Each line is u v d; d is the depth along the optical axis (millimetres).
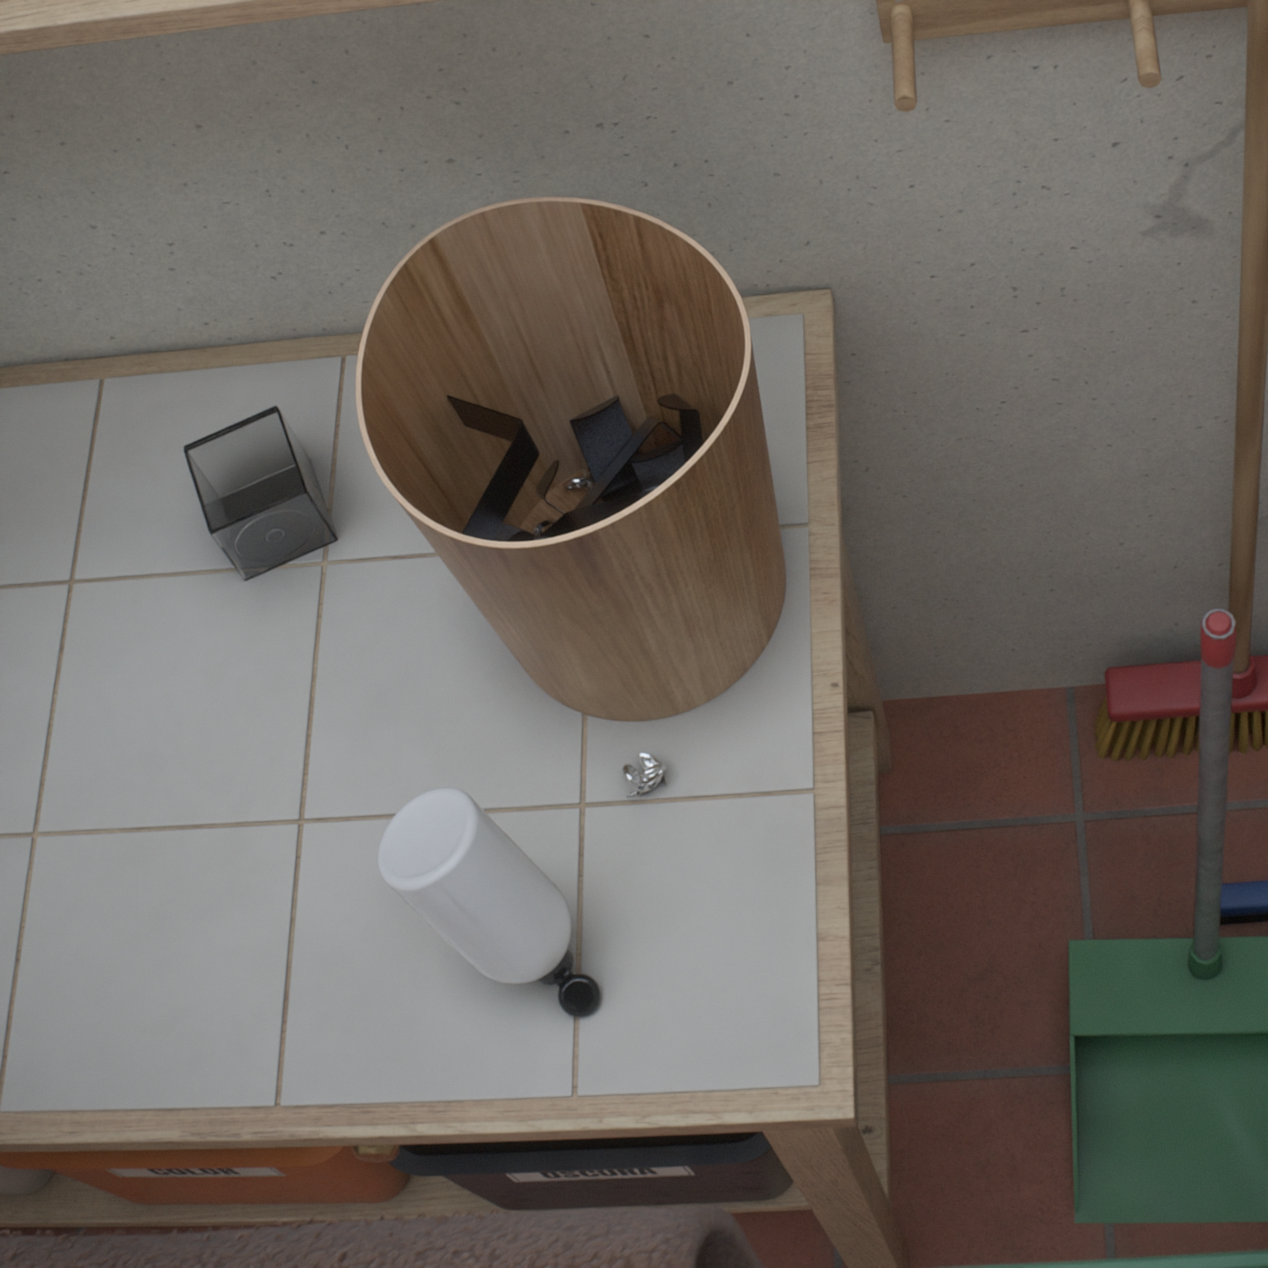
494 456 1663
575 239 1545
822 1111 1486
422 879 1438
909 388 1942
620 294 1587
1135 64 1596
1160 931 2276
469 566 1449
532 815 1623
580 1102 1515
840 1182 1756
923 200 1726
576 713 1658
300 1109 1542
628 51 1586
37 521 1817
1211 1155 2152
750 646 1630
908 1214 2175
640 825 1606
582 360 1647
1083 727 2399
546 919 1496
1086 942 2192
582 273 1573
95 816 1677
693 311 1562
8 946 1634
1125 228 1754
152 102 1630
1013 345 1888
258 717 1697
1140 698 2275
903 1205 2180
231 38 1573
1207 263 1792
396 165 1691
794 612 1671
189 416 1845
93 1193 2136
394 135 1662
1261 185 1588
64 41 1264
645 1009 1538
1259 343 1751
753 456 1479
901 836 2371
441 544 1442
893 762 2414
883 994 2132
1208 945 2088
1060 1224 2147
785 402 1762
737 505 1477
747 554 1536
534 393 1656
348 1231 458
